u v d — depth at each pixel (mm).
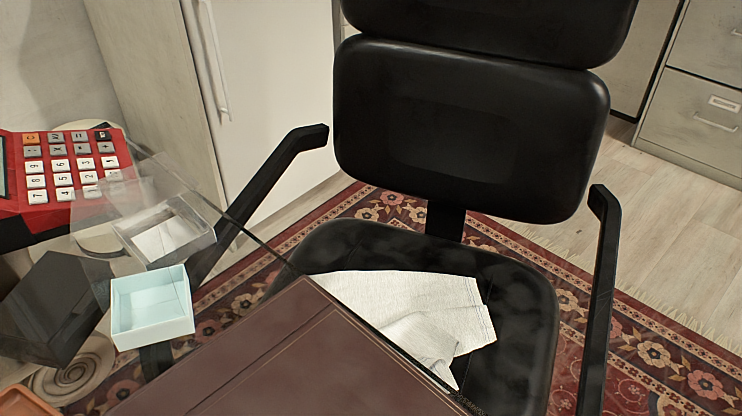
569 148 945
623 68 2183
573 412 1399
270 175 980
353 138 1092
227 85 1493
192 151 1618
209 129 1529
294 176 1872
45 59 1637
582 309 1631
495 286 1000
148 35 1433
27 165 810
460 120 979
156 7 1326
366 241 1086
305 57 1655
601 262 818
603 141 2244
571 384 1455
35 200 756
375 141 1071
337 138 1113
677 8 1958
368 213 1936
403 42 963
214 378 622
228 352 646
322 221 1908
